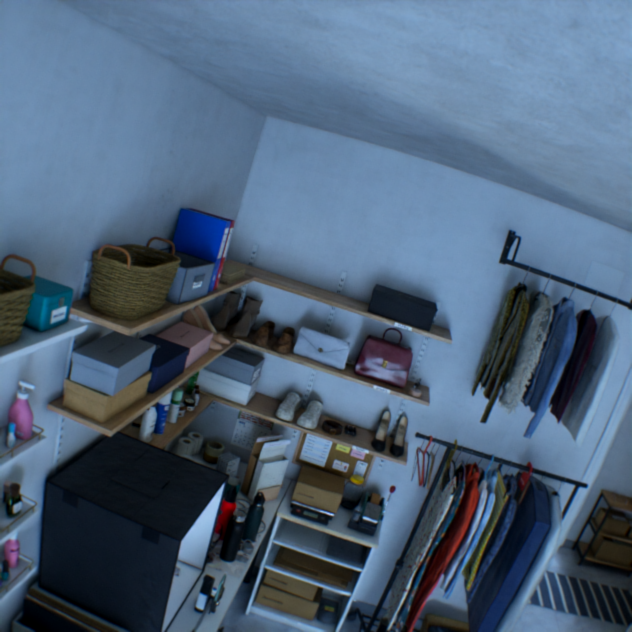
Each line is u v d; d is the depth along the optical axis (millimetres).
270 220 3081
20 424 1457
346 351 2903
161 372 2043
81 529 1782
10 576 1554
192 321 2669
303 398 3214
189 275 1992
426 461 3174
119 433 2245
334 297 2937
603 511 4611
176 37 1343
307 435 3251
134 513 1776
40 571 1862
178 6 1010
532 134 1307
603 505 4745
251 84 1919
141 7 1072
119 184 1757
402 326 2778
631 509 4413
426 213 2937
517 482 3031
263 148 3017
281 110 2531
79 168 1501
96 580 1816
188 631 1937
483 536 2762
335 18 864
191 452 3171
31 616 1761
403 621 2810
